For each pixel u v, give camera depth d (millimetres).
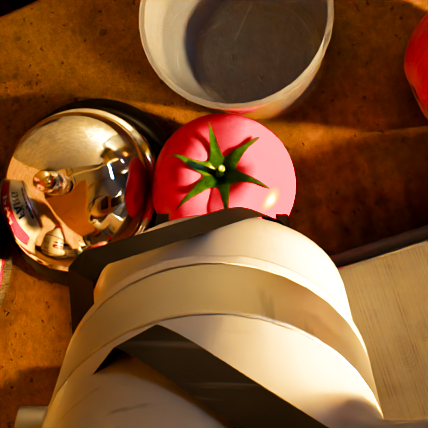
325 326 177
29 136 337
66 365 180
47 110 379
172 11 381
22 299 360
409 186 346
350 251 313
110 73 379
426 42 308
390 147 352
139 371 153
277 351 159
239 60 371
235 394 142
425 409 287
